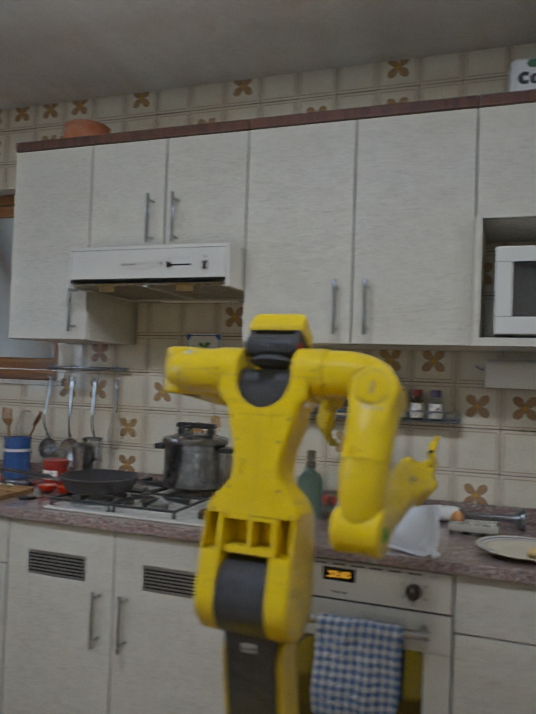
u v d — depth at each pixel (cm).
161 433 263.9
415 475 145.2
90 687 203.5
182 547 195.0
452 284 194.6
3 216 306.0
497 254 186.7
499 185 191.3
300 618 129.7
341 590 178.8
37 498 231.1
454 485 225.9
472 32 217.4
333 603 179.4
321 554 178.9
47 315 241.9
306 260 209.8
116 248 219.2
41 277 243.5
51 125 287.5
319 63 242.5
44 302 242.6
